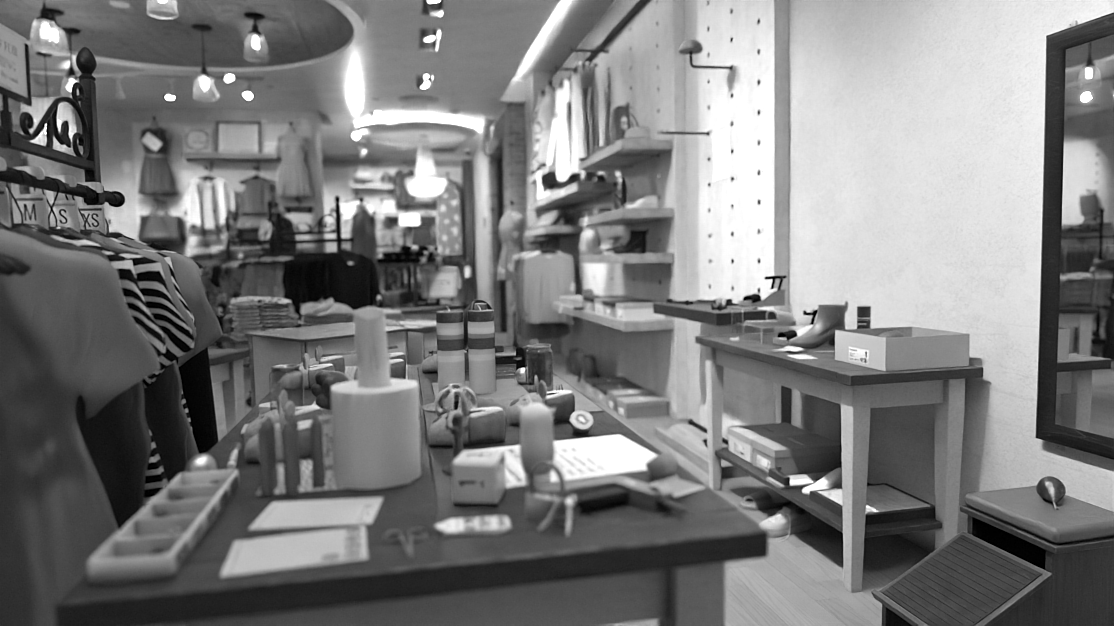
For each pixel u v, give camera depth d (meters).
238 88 8.294
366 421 1.002
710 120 4.197
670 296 4.935
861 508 2.313
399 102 8.568
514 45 6.379
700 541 0.817
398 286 10.772
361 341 1.033
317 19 5.488
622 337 6.063
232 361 3.159
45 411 1.124
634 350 5.756
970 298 2.409
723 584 0.868
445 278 6.332
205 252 9.138
